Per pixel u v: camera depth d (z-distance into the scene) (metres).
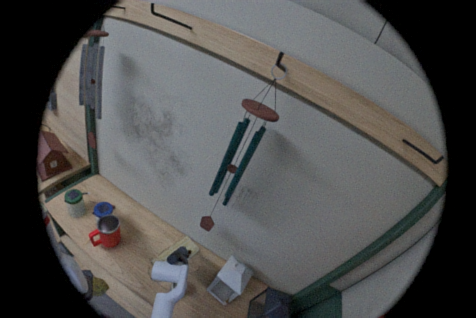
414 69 0.403
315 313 0.933
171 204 0.957
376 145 0.504
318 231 0.709
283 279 0.920
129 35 0.612
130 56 0.652
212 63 0.565
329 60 0.456
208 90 0.610
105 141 0.932
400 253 0.654
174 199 0.929
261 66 0.502
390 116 0.441
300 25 0.441
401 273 0.594
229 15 0.485
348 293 0.808
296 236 0.759
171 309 0.505
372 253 0.630
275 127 0.588
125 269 0.768
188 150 0.755
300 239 0.759
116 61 0.683
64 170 0.962
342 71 0.456
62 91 0.906
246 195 0.754
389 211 0.572
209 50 0.531
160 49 0.600
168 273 0.574
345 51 0.432
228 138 0.665
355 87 0.462
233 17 0.484
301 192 0.660
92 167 1.044
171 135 0.751
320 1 0.418
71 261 0.391
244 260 0.955
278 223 0.761
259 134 0.460
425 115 0.419
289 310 0.700
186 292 0.804
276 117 0.430
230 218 0.847
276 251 0.841
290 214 0.719
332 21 0.411
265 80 0.536
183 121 0.700
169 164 0.830
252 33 0.489
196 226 0.965
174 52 0.589
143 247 0.884
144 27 0.580
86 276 0.513
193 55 0.573
